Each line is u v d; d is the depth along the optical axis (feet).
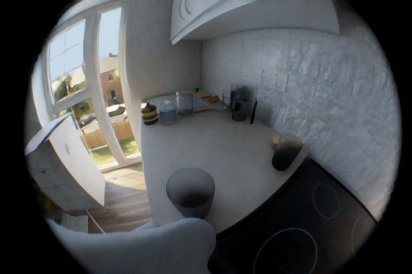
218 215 0.706
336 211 0.511
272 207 0.771
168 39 2.441
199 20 1.164
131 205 2.879
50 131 0.772
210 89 3.280
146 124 1.744
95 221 1.719
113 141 3.582
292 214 0.673
